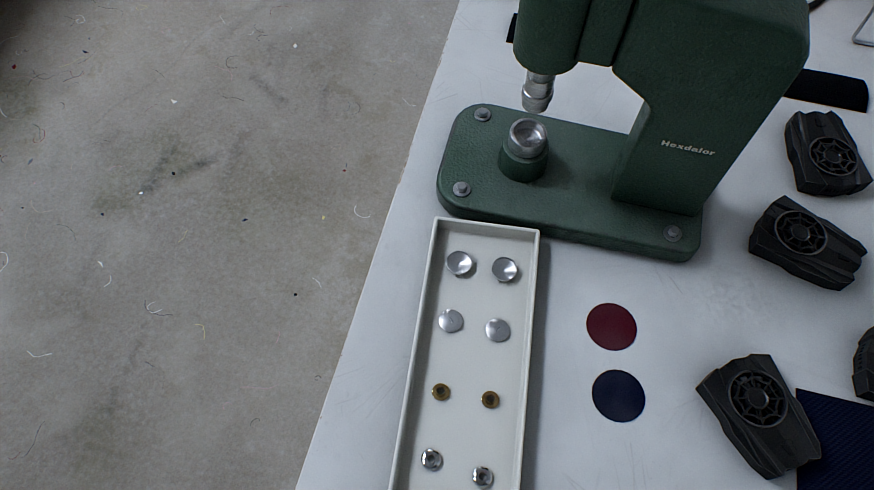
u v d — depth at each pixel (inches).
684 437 18.63
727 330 20.20
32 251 56.29
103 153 61.30
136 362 51.72
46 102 64.12
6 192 59.11
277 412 49.98
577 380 19.38
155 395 50.49
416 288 20.74
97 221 57.79
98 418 49.60
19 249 56.37
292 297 54.55
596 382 19.33
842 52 25.85
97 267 55.64
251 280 55.25
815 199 22.54
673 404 19.08
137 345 52.39
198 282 55.10
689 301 20.65
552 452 18.38
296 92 65.13
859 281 21.06
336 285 55.13
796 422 18.13
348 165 61.00
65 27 68.96
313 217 58.27
